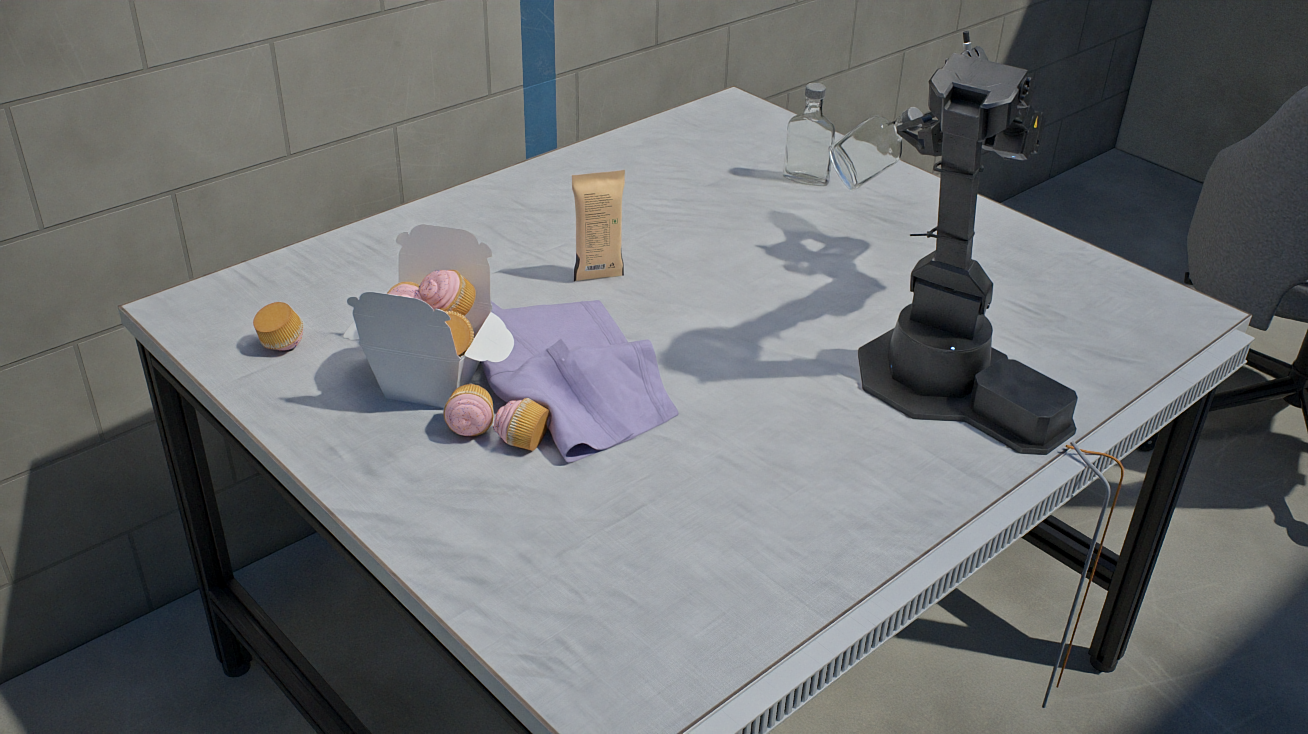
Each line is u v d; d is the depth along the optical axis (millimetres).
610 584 1395
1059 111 3733
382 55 2139
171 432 1910
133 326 1795
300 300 1842
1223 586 2481
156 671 2243
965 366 1648
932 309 1664
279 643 2009
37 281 1923
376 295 1514
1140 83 3916
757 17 2701
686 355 1754
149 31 1862
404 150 2258
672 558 1431
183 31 1896
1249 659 2330
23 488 2066
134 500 2219
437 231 1643
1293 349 3160
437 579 1395
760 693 1281
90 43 1815
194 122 1973
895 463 1576
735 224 2057
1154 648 2346
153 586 2332
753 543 1454
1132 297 1907
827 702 2225
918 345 1650
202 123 1982
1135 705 2237
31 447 2042
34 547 2130
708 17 2605
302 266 1918
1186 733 2190
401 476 1533
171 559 2331
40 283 1928
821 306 1865
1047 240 2041
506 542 1445
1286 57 3551
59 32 1780
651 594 1385
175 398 1901
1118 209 3734
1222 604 2442
